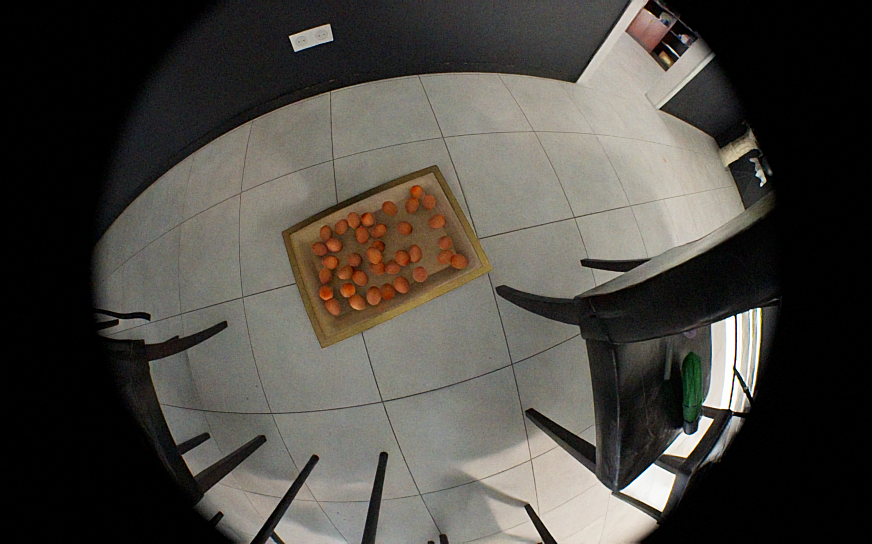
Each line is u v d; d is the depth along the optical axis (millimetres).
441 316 715
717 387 758
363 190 772
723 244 99
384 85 889
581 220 836
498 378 690
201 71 397
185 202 688
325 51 645
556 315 425
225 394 565
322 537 447
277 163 766
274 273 686
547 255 789
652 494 557
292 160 773
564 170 879
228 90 575
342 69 772
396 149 817
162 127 465
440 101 890
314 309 654
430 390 666
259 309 656
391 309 676
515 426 658
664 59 1667
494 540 515
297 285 660
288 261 700
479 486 594
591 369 321
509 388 686
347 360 659
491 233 784
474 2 550
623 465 216
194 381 546
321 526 470
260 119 805
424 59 840
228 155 754
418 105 875
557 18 603
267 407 586
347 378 647
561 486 602
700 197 1066
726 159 1354
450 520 544
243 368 603
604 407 279
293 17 425
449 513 554
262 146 776
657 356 257
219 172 734
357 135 818
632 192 917
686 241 925
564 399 690
